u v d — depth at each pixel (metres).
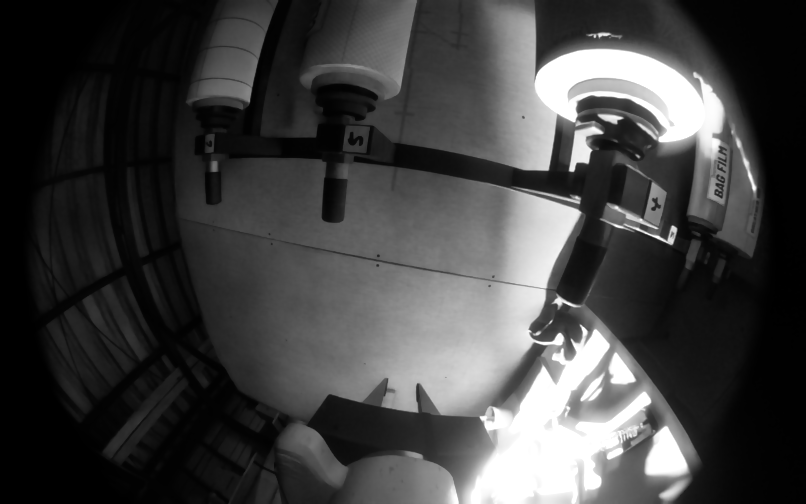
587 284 0.116
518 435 0.460
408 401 0.736
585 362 0.345
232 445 1.458
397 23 0.136
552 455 0.289
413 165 0.333
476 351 0.600
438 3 0.289
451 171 0.329
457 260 0.507
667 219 0.358
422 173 0.449
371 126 0.178
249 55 0.176
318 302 0.604
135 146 0.945
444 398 0.707
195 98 0.157
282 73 0.389
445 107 0.392
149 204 1.258
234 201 0.528
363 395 0.756
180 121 0.448
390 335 0.612
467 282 0.523
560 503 0.159
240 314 0.693
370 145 0.185
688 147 0.245
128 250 0.806
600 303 0.494
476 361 0.616
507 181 0.321
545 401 0.426
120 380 0.663
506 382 0.645
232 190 0.516
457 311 0.556
